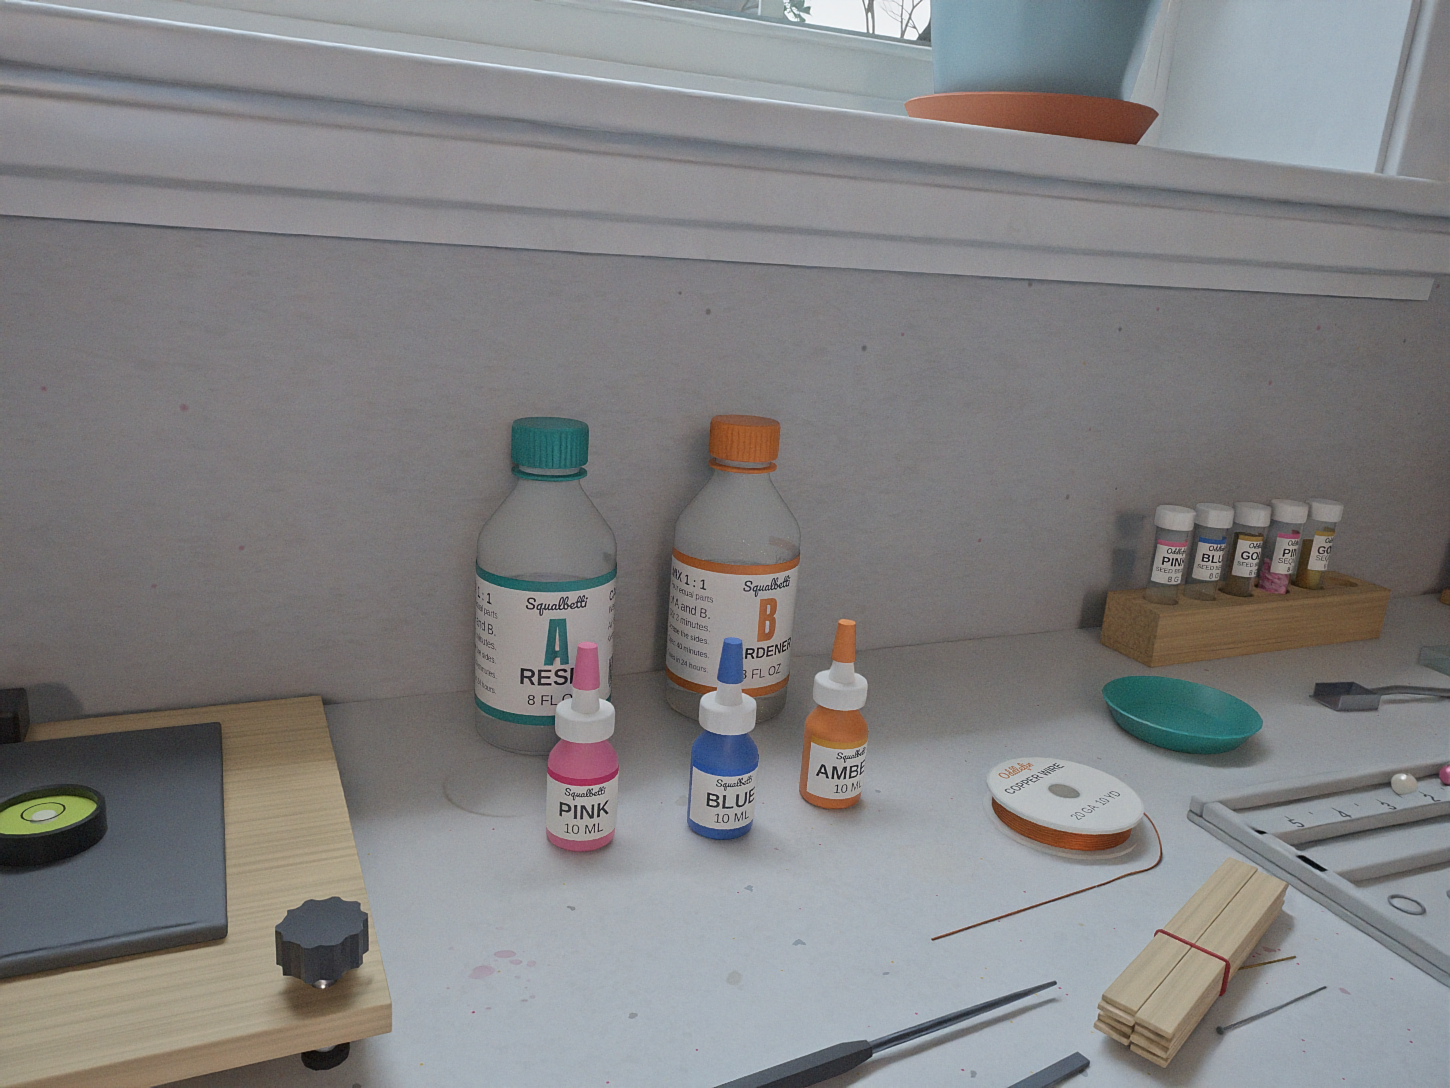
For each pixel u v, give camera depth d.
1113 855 0.422
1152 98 0.816
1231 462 0.697
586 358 0.511
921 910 0.380
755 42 0.696
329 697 0.506
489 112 0.441
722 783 0.406
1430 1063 0.325
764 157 0.509
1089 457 0.649
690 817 0.416
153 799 0.362
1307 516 0.675
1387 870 0.414
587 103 0.454
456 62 0.431
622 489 0.536
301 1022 0.276
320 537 0.485
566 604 0.449
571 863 0.392
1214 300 0.655
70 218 0.413
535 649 0.451
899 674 0.586
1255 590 0.670
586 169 0.470
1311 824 0.435
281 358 0.459
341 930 0.283
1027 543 0.648
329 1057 0.292
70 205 0.412
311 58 0.410
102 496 0.447
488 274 0.484
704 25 0.674
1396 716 0.579
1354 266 0.668
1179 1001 0.318
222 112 0.418
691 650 0.501
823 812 0.440
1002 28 0.561
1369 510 0.762
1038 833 0.425
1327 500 0.679
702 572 0.490
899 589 0.620
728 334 0.536
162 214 0.424
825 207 0.519
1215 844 0.437
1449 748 0.544
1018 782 0.449
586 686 0.389
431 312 0.478
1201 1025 0.333
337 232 0.450
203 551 0.468
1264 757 0.518
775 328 0.546
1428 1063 0.325
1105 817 0.426
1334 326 0.700
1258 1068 0.317
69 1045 0.263
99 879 0.318
